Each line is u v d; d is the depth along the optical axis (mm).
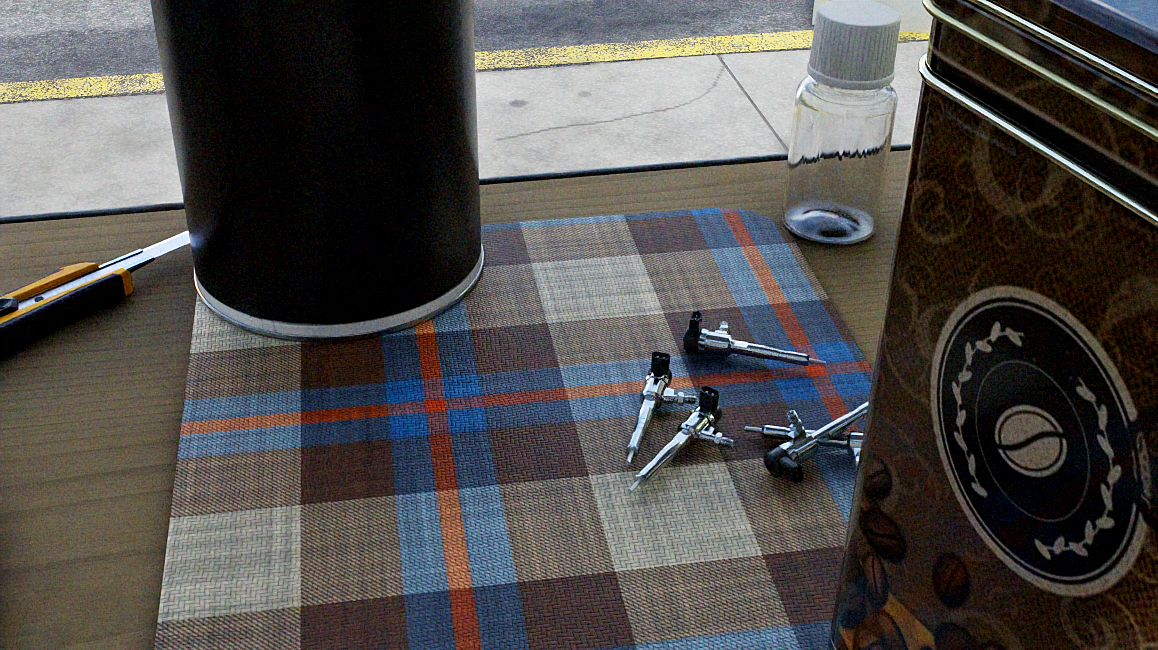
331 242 473
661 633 376
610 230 565
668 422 456
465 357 487
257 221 471
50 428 454
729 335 485
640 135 2741
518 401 465
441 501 421
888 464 309
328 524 412
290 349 490
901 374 297
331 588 389
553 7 3350
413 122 463
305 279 480
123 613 384
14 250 552
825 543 407
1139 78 217
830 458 441
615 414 459
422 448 443
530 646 372
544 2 3379
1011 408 265
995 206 257
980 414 274
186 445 444
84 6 3329
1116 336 235
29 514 418
